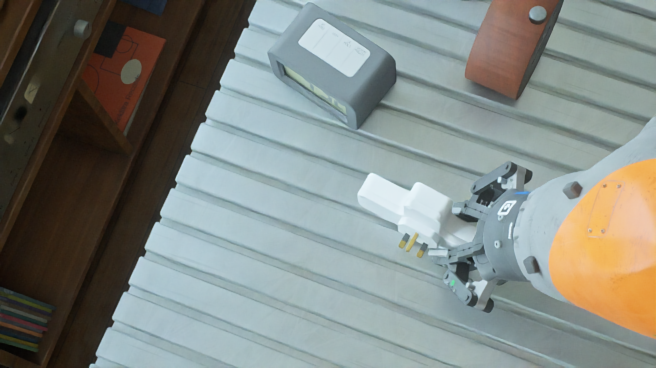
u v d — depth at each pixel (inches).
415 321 39.61
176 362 39.64
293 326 39.80
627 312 27.65
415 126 41.89
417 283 40.03
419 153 41.72
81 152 70.45
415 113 42.10
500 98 42.05
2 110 52.18
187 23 72.84
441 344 39.30
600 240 27.53
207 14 76.82
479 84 42.27
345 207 41.56
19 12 50.18
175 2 73.36
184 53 76.00
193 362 39.60
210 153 42.04
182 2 73.33
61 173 70.09
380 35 43.65
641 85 42.39
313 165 41.64
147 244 41.05
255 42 43.34
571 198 29.44
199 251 40.86
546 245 30.43
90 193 69.56
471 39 42.87
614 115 41.60
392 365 39.17
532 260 31.10
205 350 39.71
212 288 40.40
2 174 53.71
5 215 55.65
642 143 28.69
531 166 41.15
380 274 40.21
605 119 41.55
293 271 40.91
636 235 26.53
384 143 42.25
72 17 55.68
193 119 74.46
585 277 28.36
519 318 39.43
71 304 67.78
